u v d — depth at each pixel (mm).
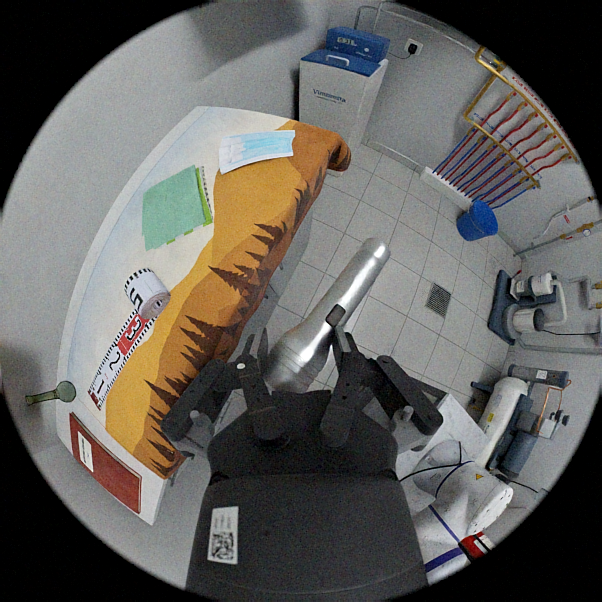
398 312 1222
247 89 525
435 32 270
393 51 515
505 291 1188
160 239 351
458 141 876
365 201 1302
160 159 382
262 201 370
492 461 637
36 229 175
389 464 60
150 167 380
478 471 287
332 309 161
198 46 229
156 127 348
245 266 351
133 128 288
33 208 148
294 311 1209
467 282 1261
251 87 532
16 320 163
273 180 376
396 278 1246
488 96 447
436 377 1180
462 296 1247
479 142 733
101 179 294
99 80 112
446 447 427
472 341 1212
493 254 1300
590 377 336
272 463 64
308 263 1242
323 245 1257
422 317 1223
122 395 318
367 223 1283
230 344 414
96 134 207
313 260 1245
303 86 685
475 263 1281
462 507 222
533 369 722
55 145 127
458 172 1107
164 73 234
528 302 1006
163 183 356
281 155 381
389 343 1200
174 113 364
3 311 121
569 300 677
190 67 276
